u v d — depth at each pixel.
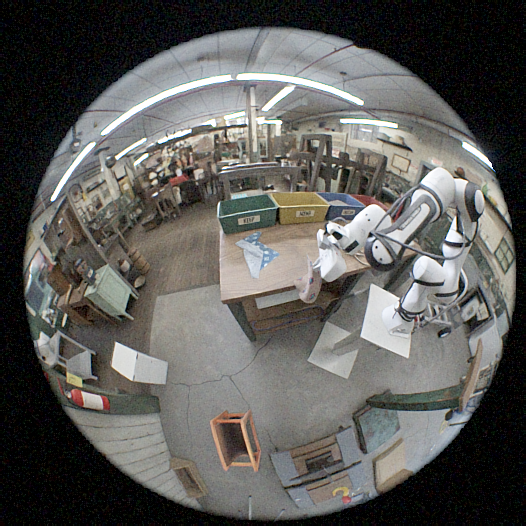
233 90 1.459
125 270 1.537
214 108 2.542
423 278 0.290
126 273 1.531
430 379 0.607
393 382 0.799
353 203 1.006
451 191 0.101
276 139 5.213
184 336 1.238
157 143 1.946
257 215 0.798
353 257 0.713
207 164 2.692
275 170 0.918
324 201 0.879
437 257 0.148
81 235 0.522
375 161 2.677
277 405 0.856
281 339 1.251
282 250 0.747
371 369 0.959
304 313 1.222
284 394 0.921
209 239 2.256
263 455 0.505
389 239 0.231
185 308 1.449
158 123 1.952
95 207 2.052
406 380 0.755
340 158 1.223
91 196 1.677
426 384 0.595
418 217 0.183
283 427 0.712
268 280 0.625
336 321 1.335
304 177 3.991
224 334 1.281
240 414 0.732
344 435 0.508
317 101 2.127
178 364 1.040
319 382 0.967
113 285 1.027
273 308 0.904
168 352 1.103
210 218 2.752
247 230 0.876
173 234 2.473
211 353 1.151
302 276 0.635
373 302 0.604
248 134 2.033
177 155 2.718
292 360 1.119
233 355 1.151
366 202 1.138
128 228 3.064
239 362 1.111
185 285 1.657
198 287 1.636
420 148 1.043
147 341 1.138
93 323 1.035
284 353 1.164
